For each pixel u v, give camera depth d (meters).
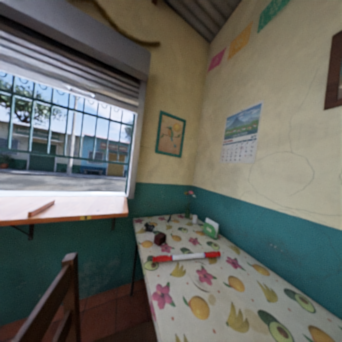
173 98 1.177
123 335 0.497
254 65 0.820
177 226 0.967
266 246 0.651
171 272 0.526
